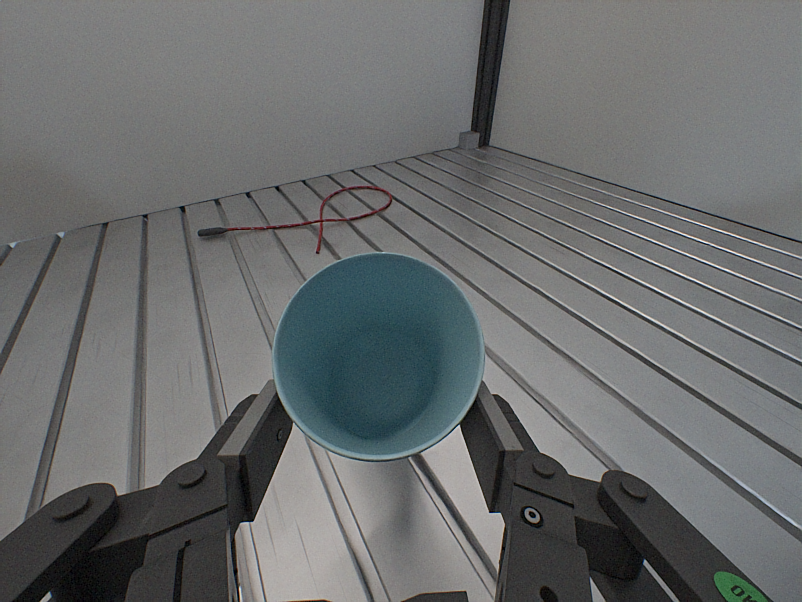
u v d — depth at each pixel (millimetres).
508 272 394
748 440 224
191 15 436
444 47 657
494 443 83
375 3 547
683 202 525
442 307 128
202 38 454
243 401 99
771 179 433
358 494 201
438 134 767
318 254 424
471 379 104
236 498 73
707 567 54
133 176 495
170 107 475
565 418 241
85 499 58
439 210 526
